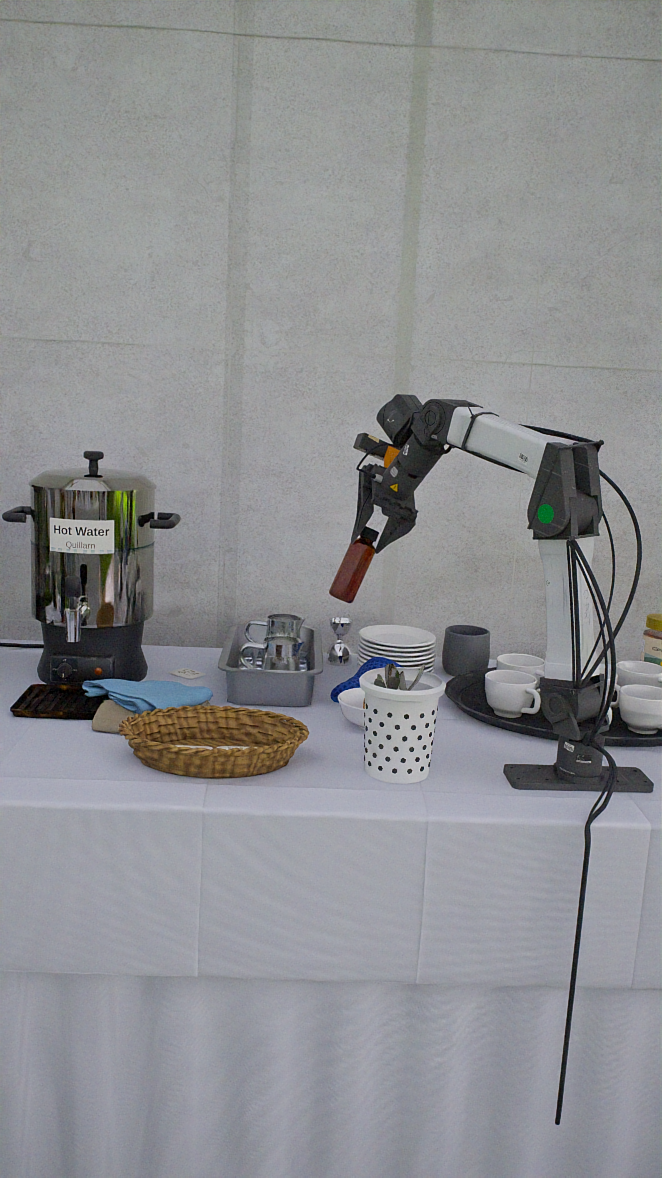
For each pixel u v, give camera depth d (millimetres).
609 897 1320
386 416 1591
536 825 1296
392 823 1291
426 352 2040
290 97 1943
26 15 1902
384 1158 1424
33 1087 1384
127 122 1943
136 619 1735
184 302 2012
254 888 1305
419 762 1389
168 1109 1383
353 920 1318
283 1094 1392
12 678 1767
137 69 1923
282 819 1286
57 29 1910
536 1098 1397
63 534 1661
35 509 1689
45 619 1707
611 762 1342
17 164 1955
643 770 1486
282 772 1410
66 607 1685
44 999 1358
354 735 1571
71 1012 1352
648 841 1305
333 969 1332
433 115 1953
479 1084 1402
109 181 1964
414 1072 1386
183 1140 1394
